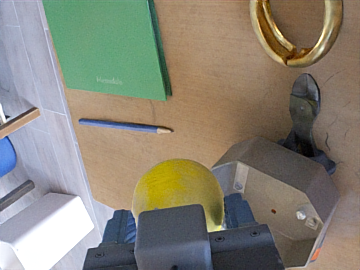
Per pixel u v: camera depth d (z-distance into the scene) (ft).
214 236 0.726
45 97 7.241
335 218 1.272
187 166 0.965
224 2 1.150
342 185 1.203
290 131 1.171
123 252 0.720
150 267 0.601
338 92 1.078
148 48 1.332
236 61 1.221
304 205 1.052
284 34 1.092
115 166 1.829
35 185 9.147
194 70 1.328
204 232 0.613
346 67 1.032
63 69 1.644
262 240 0.692
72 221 8.004
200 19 1.223
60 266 10.609
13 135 8.657
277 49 1.088
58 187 8.528
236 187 1.324
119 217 0.878
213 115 1.370
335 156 1.173
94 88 1.585
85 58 1.534
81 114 1.796
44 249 7.514
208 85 1.324
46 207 8.112
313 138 1.189
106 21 1.383
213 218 0.924
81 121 1.781
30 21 6.490
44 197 8.646
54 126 7.507
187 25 1.261
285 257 1.273
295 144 1.185
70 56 1.580
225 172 1.297
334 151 1.167
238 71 1.233
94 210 8.090
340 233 1.287
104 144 1.799
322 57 0.984
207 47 1.257
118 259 0.703
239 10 1.135
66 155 7.732
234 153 1.174
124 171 1.807
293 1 1.033
